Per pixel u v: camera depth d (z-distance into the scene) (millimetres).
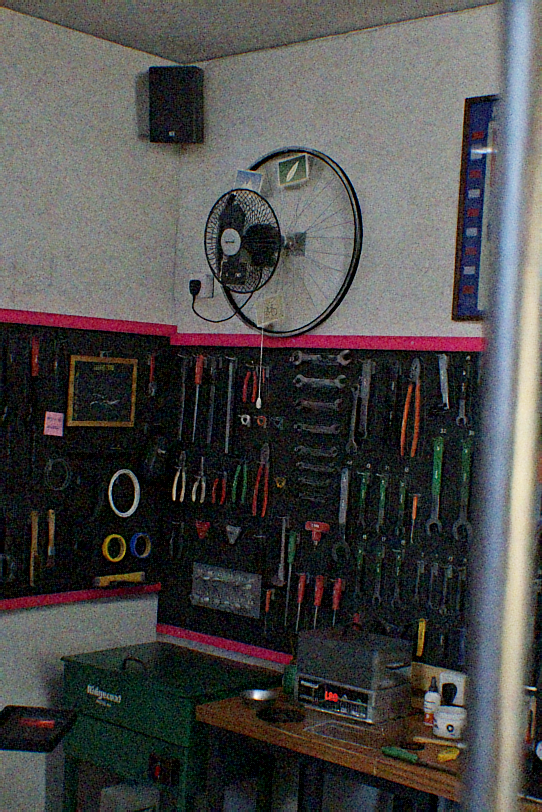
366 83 3936
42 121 4044
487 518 435
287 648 4087
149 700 3761
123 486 4362
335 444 3966
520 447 431
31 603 4068
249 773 3884
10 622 4052
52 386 4104
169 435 4488
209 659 4116
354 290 3953
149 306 4440
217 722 3563
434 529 3703
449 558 3665
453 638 3650
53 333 4096
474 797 436
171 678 3826
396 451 3803
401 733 3426
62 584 4180
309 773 3379
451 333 3701
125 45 4262
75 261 4177
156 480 4372
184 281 4482
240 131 4307
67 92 4115
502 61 436
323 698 3577
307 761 3384
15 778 4101
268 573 4150
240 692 3645
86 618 4295
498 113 438
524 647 435
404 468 3781
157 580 4509
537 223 430
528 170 429
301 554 4053
